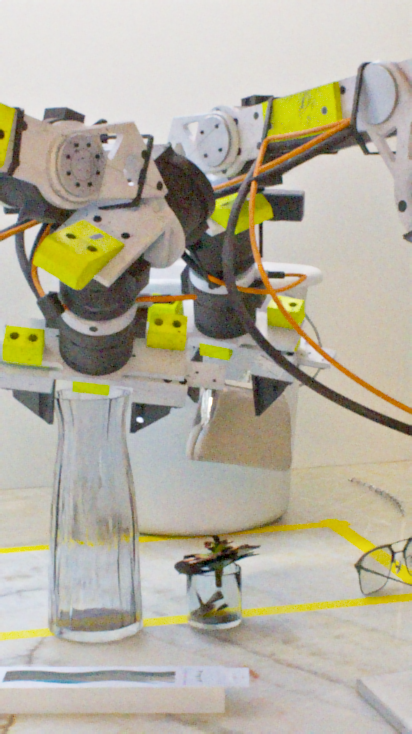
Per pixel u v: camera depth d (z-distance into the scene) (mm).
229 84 1685
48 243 910
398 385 1801
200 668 1008
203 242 1150
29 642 1127
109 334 987
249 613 1195
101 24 1632
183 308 1238
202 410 1276
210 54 1673
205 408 1273
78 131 893
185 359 1044
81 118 913
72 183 889
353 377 901
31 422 1673
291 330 1217
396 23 1734
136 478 1436
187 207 988
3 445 1667
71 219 951
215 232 1128
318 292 1753
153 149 1002
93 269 915
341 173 1740
